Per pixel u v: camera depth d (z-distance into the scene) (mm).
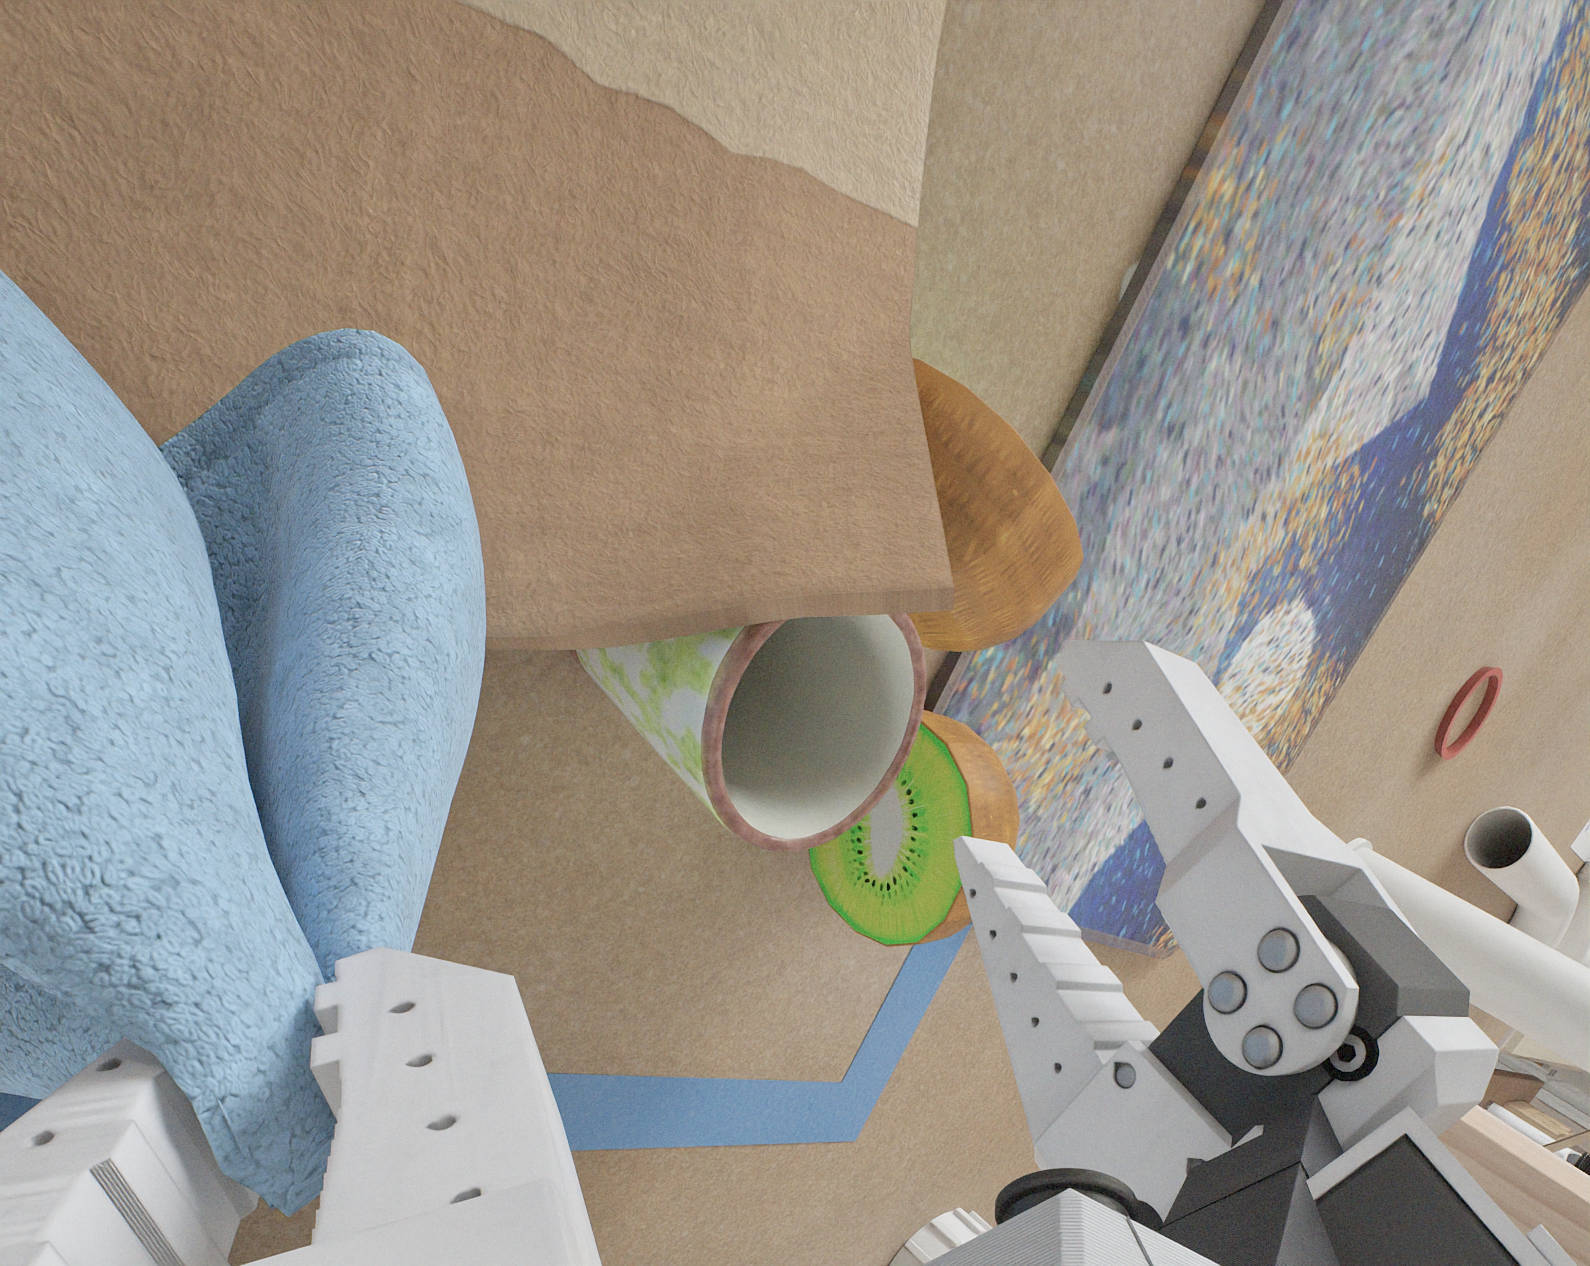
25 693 93
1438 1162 149
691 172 183
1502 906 845
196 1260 95
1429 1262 147
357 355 152
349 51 150
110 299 147
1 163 135
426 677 138
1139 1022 217
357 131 155
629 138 177
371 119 155
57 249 142
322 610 138
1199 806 186
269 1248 260
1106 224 254
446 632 144
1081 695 203
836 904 294
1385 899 195
